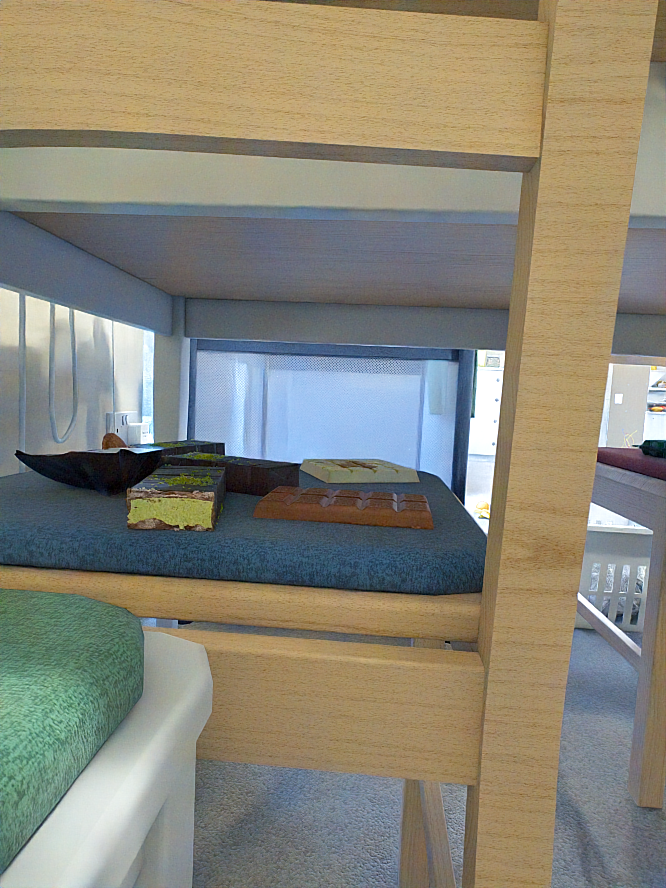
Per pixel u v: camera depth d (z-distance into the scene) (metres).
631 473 0.855
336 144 0.197
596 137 0.193
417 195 0.291
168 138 0.198
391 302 1.022
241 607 0.277
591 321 0.205
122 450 0.362
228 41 0.192
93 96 0.193
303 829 0.717
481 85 0.197
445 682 0.247
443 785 0.810
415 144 0.198
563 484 0.218
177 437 1.082
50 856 0.118
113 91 0.193
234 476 0.420
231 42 0.192
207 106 0.194
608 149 0.194
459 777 0.250
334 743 0.254
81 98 0.193
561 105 0.192
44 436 0.965
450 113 0.197
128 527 0.299
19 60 0.194
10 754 0.120
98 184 0.301
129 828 0.134
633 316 1.023
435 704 0.248
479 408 5.100
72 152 0.300
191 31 0.192
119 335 1.232
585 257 0.201
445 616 0.269
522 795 0.241
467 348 1.048
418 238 0.606
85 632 0.174
